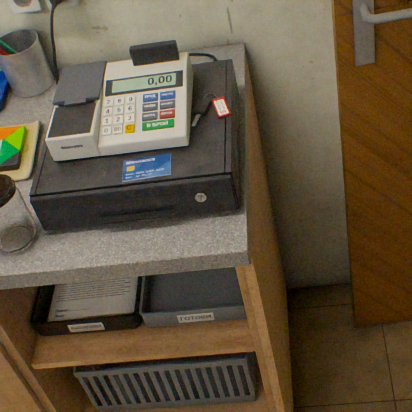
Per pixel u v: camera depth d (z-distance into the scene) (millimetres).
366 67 1511
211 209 1287
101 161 1316
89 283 1763
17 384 1637
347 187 1750
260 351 1559
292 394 2046
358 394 2019
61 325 1648
